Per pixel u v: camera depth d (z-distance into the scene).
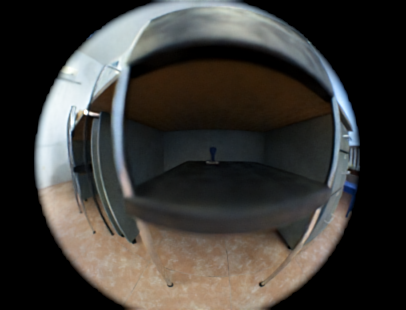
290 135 0.309
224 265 0.213
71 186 0.463
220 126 0.559
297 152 0.268
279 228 0.295
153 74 0.115
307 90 0.062
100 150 0.202
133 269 0.134
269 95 0.155
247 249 0.274
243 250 0.275
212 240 0.379
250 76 0.114
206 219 0.068
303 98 0.094
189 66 0.108
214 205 0.079
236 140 0.635
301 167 0.240
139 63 0.051
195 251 0.308
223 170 0.230
